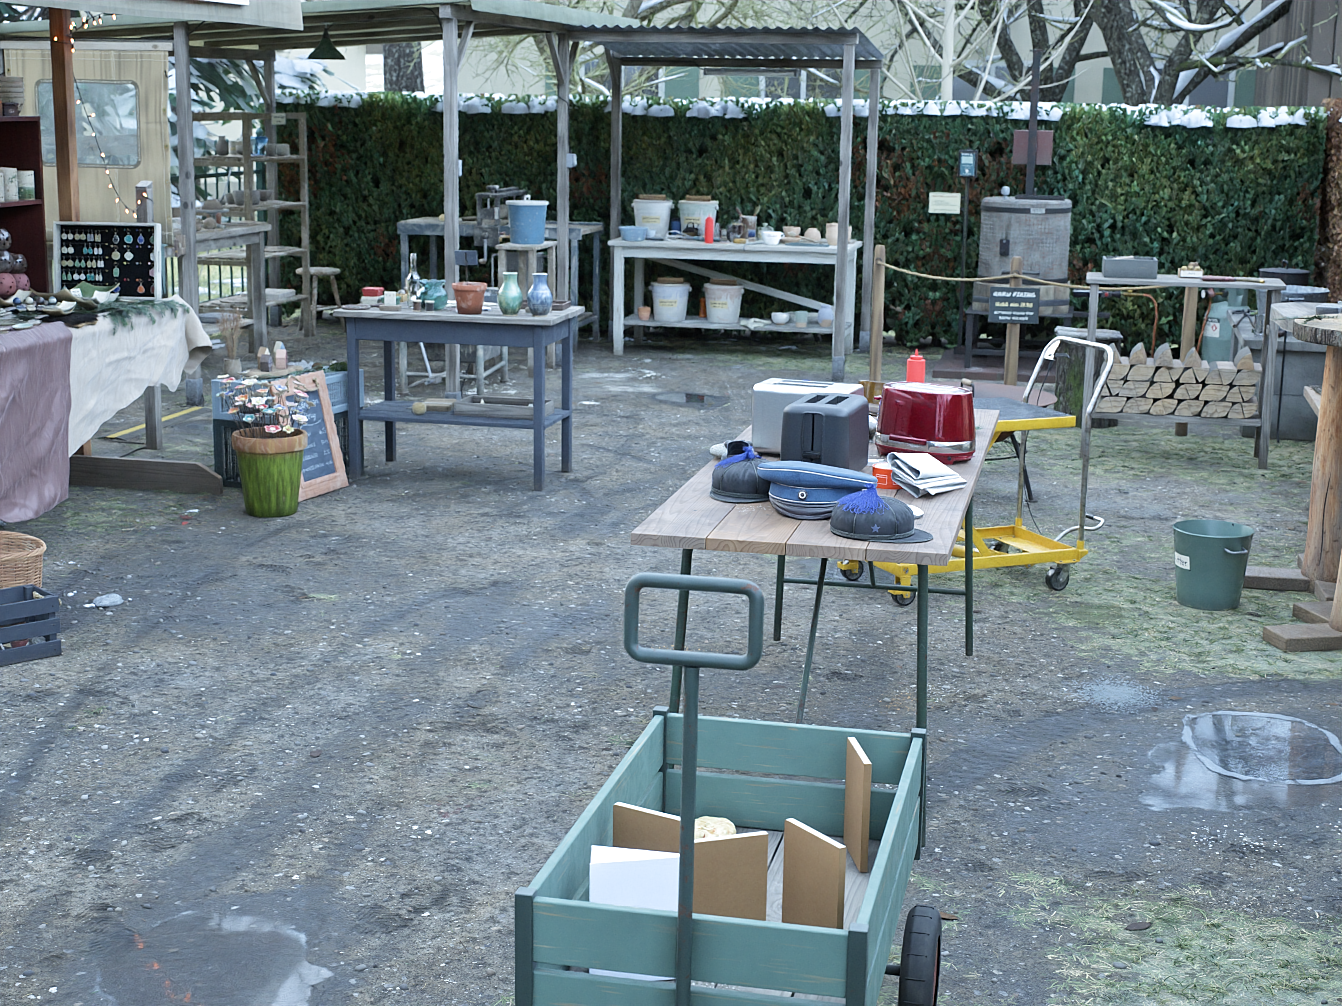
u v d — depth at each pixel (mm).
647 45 12424
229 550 7223
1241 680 5803
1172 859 4422
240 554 7164
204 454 9092
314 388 8267
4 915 4022
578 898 3138
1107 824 4629
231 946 3895
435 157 13675
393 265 13901
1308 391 8578
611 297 13385
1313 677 5845
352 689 5575
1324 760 5107
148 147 11927
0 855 4335
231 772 4883
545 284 8266
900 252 13098
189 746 5071
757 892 3148
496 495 8284
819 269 13228
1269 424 9116
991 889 4237
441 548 7309
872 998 2927
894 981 3788
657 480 8663
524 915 2850
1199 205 12590
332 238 13959
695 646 6066
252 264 12204
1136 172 12853
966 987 3768
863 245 13167
